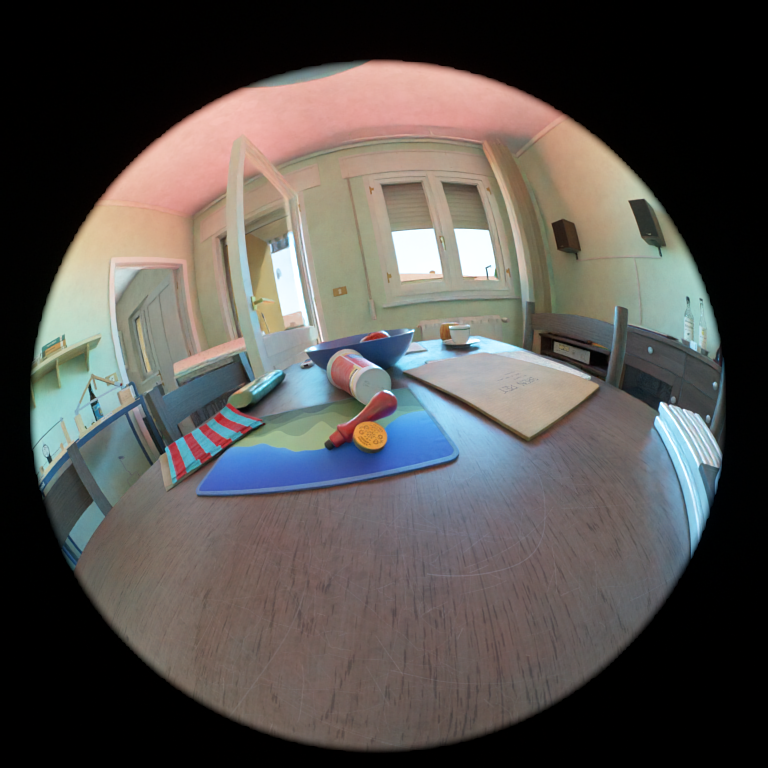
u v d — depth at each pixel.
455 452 0.159
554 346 1.258
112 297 0.494
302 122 0.430
